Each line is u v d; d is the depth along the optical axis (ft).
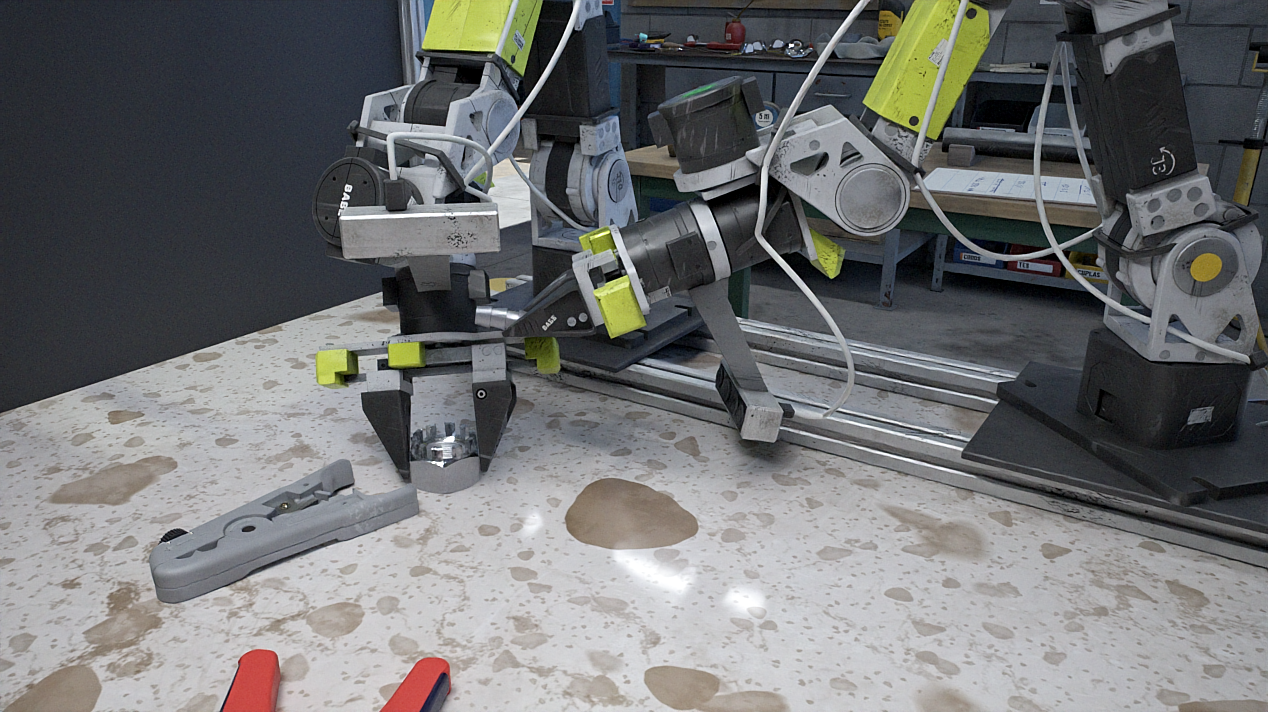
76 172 2.598
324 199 2.040
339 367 2.170
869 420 2.325
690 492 2.188
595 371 2.700
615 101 24.985
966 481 2.202
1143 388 2.068
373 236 1.829
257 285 3.147
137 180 2.742
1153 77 1.865
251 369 2.867
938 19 1.850
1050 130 11.432
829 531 2.036
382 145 2.178
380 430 2.157
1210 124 11.486
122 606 1.770
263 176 3.085
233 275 3.064
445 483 2.153
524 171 20.761
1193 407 2.057
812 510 2.118
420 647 1.665
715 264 2.057
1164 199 1.926
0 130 2.425
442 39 2.276
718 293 2.135
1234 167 11.486
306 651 1.653
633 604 1.787
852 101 11.392
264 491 2.175
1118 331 2.188
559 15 2.549
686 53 12.446
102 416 2.546
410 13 3.385
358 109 3.352
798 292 12.572
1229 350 1.995
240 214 3.042
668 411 2.609
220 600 1.789
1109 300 2.078
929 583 1.861
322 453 2.355
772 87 11.879
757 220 1.950
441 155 2.062
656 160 5.776
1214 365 2.030
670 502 2.145
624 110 15.576
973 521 2.081
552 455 2.356
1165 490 1.934
